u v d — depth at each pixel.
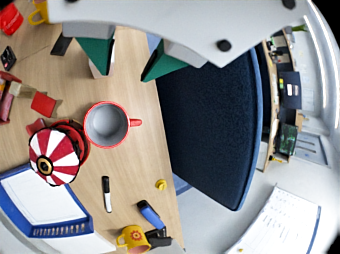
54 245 0.180
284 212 0.516
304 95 2.179
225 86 0.189
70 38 0.156
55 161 0.110
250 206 0.837
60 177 0.120
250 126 0.167
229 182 0.228
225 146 0.225
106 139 0.227
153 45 0.947
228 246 0.544
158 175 0.350
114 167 0.285
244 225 0.670
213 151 0.261
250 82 0.145
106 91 0.242
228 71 0.170
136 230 0.322
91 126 0.213
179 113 0.337
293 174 0.848
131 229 0.321
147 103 0.293
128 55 0.244
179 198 1.281
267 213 0.639
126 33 0.224
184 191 1.377
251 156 0.179
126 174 0.303
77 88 0.209
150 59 0.073
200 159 0.311
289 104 0.920
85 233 0.210
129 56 0.245
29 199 0.158
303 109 2.418
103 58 0.058
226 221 0.799
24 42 0.085
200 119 0.276
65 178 0.127
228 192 0.233
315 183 0.445
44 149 0.102
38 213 0.172
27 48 0.101
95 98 0.234
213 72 0.198
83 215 0.252
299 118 0.833
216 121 0.233
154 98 0.298
